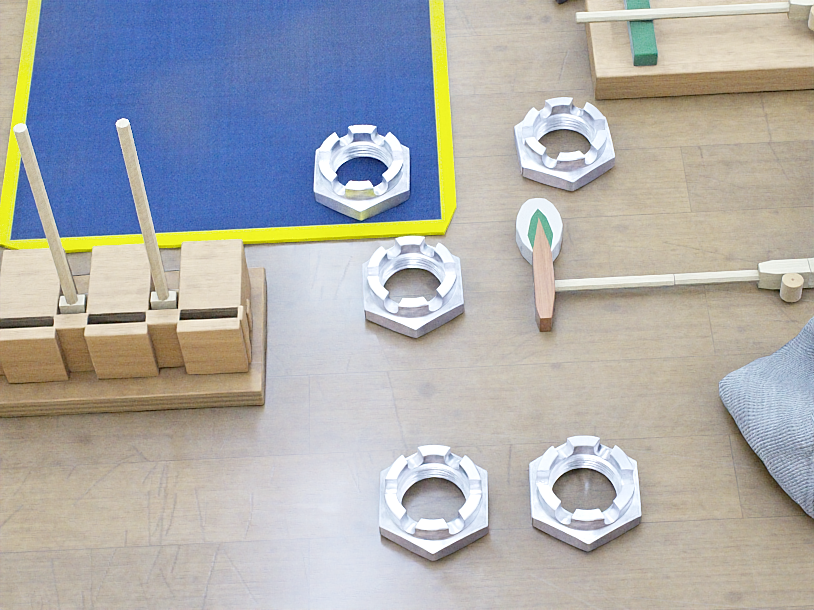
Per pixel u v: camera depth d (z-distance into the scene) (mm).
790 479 729
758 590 717
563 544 732
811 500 725
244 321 757
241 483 756
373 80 892
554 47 905
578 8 921
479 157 862
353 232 833
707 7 873
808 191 842
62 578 731
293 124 876
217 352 762
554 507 722
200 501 751
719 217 834
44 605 724
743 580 720
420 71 895
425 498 748
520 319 802
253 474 758
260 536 740
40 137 877
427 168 856
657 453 757
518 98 885
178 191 852
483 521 730
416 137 868
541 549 731
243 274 775
